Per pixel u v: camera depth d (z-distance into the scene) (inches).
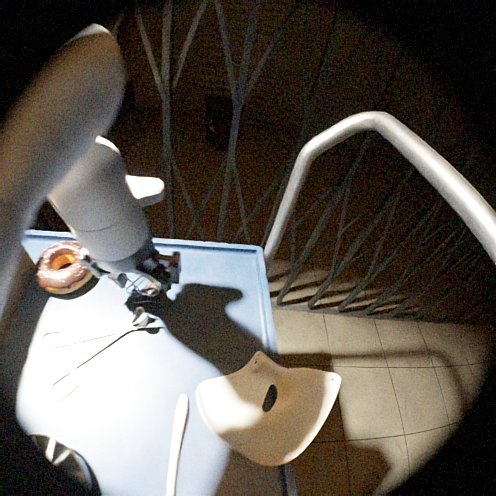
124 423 11.41
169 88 19.78
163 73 18.83
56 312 14.40
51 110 3.86
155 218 58.37
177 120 98.74
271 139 100.70
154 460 10.61
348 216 72.95
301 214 69.50
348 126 12.00
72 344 13.39
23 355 12.30
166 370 13.54
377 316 50.27
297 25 78.35
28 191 3.95
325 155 99.85
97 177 6.79
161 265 13.85
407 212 81.99
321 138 12.66
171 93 20.70
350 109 100.80
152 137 85.34
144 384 12.84
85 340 13.63
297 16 75.77
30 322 13.61
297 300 49.80
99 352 13.44
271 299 48.89
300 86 95.33
